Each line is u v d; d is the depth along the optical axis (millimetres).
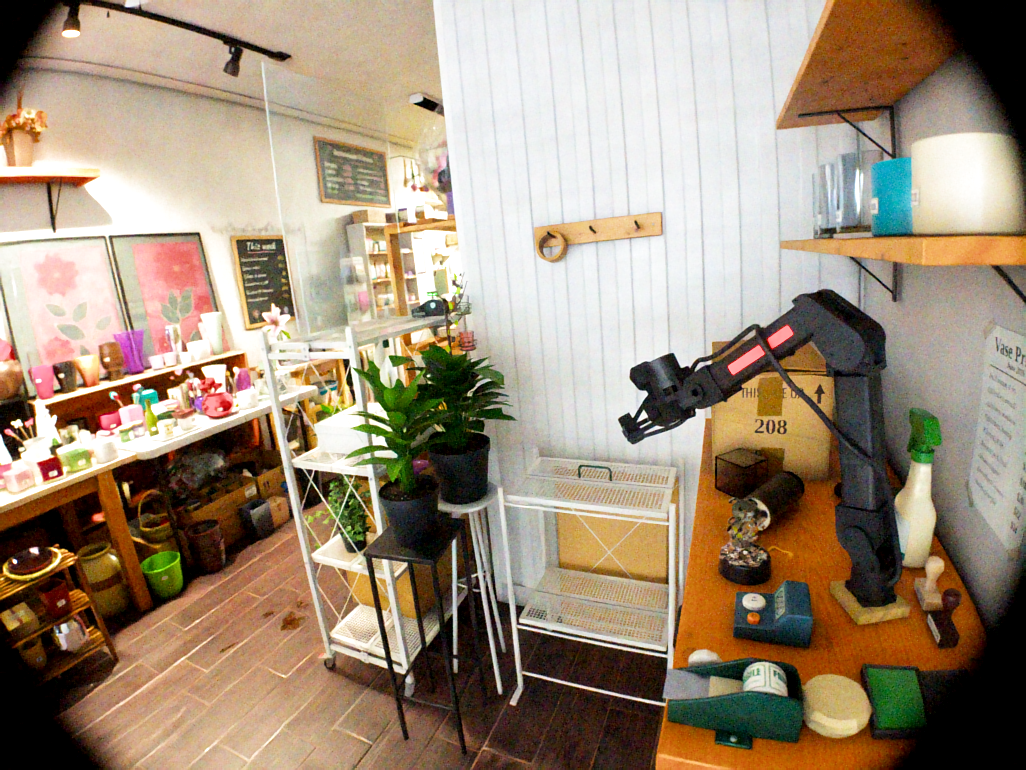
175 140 3294
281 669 1797
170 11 2277
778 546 833
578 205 1621
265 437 4066
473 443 1557
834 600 678
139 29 2370
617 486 1494
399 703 1434
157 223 3207
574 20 1486
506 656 1799
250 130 3886
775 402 1045
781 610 625
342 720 1553
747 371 742
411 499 1311
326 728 1522
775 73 1302
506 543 1517
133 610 2172
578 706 1542
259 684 1721
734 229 1439
